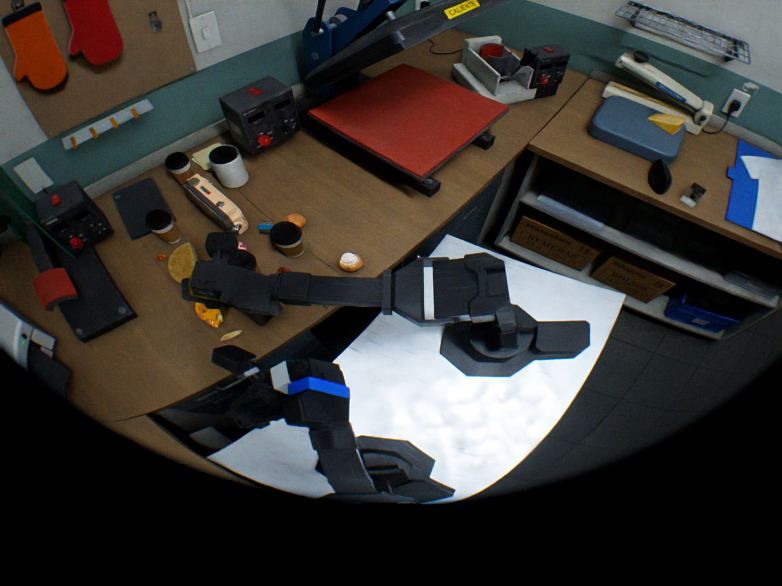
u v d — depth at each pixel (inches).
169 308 25.10
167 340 22.12
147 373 18.41
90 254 27.21
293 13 47.03
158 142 40.03
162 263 29.22
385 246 33.21
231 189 38.35
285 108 39.60
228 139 45.18
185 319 24.45
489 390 21.10
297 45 49.93
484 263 16.69
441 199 38.26
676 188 37.69
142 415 13.59
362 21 38.49
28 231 22.07
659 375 36.62
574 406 35.33
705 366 34.40
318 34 41.73
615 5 50.86
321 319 26.67
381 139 38.46
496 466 13.07
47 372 11.27
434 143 38.05
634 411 30.60
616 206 51.88
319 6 38.54
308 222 35.32
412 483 10.89
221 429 30.22
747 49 37.57
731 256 39.07
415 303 15.51
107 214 33.14
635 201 52.37
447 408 19.73
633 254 49.41
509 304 16.28
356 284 16.76
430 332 26.57
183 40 36.94
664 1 45.57
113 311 22.44
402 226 35.28
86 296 22.92
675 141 41.90
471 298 15.31
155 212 30.13
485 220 58.75
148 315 23.93
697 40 44.62
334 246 33.02
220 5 39.07
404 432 17.56
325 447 8.56
